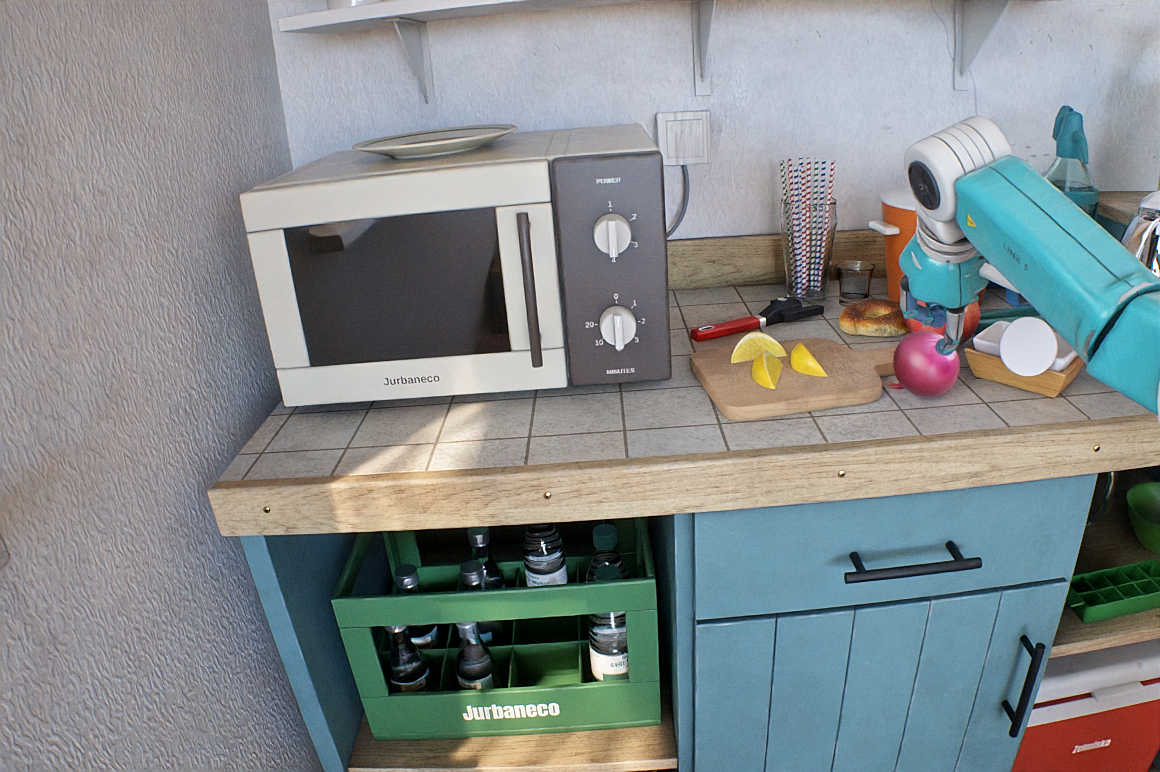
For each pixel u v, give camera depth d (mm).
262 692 955
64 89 625
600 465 755
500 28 1119
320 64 1134
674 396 890
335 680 980
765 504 766
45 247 603
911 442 746
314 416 911
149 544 740
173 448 805
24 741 519
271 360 1087
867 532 793
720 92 1158
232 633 896
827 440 767
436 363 880
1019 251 504
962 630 851
